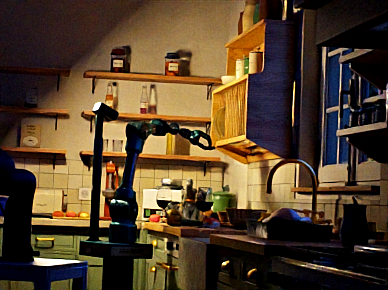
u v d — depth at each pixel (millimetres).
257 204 6280
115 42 7261
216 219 5562
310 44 5552
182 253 4996
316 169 5515
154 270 6059
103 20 7257
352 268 3046
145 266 6472
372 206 4351
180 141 7290
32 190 3573
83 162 7156
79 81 7206
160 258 5921
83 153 6955
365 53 3950
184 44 7337
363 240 3618
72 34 7218
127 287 5595
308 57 5545
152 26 7309
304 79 5535
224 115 6313
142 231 6506
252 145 6259
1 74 7126
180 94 7311
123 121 7236
